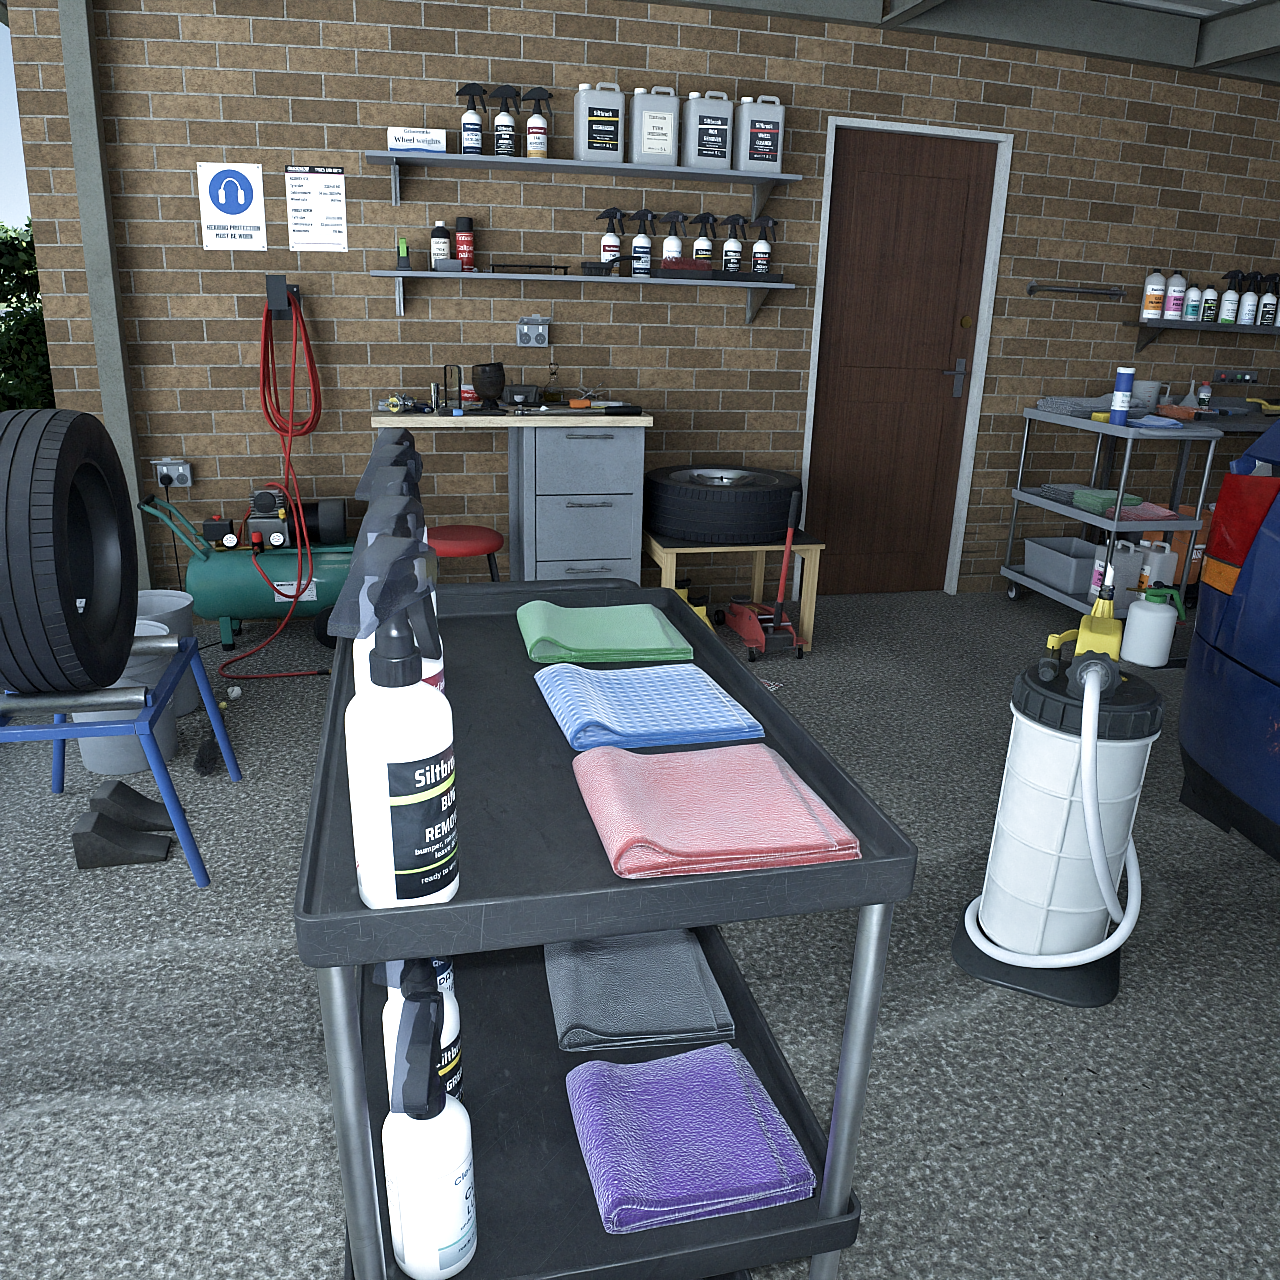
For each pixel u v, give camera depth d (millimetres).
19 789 2607
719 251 3939
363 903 696
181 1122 1564
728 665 1140
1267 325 4494
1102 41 3917
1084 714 1603
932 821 2600
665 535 3759
